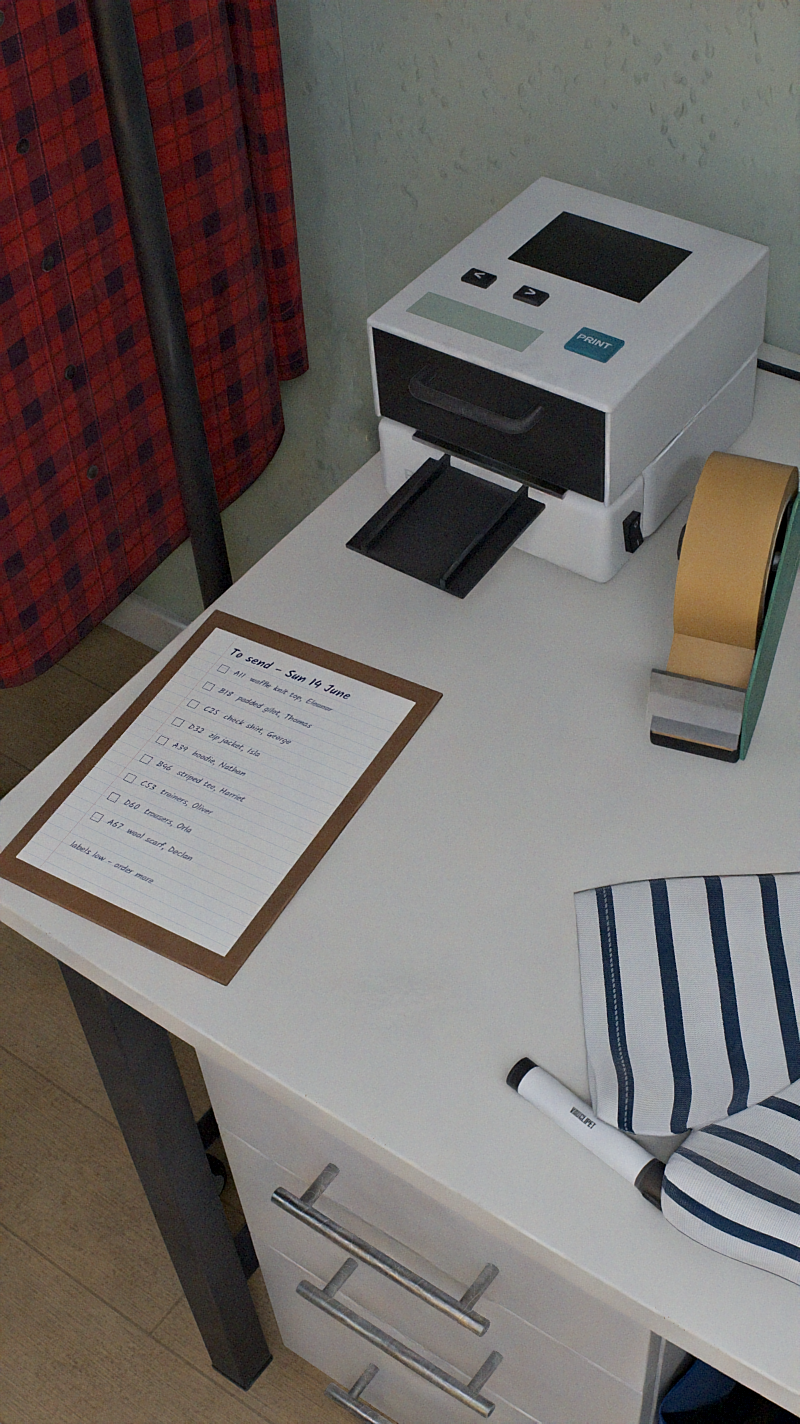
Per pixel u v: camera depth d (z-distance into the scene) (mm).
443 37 1326
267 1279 1421
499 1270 1087
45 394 1194
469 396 1085
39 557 1253
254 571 1167
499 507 1104
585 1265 812
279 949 954
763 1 1132
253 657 1106
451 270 1129
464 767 1033
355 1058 903
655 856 976
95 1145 1736
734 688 958
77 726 2138
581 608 1117
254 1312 1482
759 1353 773
